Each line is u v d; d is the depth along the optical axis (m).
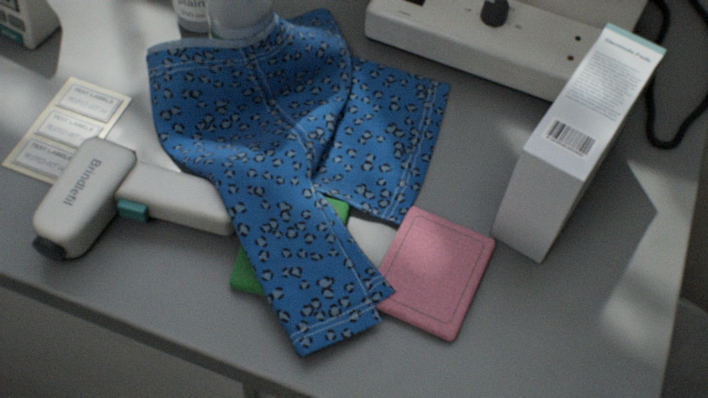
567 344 0.597
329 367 0.577
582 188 0.559
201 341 0.582
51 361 0.882
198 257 0.620
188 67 0.646
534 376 0.582
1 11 0.705
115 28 0.745
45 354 0.866
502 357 0.589
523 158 0.552
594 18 0.716
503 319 0.606
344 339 0.589
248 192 0.609
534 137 0.551
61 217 0.586
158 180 0.615
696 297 1.402
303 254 0.604
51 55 0.723
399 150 0.683
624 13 0.699
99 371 0.837
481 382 0.577
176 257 0.619
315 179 0.657
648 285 0.629
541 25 0.716
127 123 0.686
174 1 0.725
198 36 0.746
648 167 0.692
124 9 0.759
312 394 0.566
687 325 1.350
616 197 0.673
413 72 0.737
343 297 0.592
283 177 0.632
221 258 0.620
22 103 0.692
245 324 0.591
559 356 0.592
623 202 0.671
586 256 0.640
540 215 0.587
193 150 0.658
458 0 0.727
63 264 0.610
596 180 0.681
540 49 0.700
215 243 0.627
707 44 0.778
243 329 0.589
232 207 0.598
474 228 0.648
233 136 0.677
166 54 0.645
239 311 0.597
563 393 0.576
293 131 0.663
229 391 0.716
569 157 0.543
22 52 0.723
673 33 0.784
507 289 0.620
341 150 0.680
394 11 0.715
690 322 1.341
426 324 0.589
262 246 0.593
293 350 0.583
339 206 0.640
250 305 0.600
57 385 0.973
